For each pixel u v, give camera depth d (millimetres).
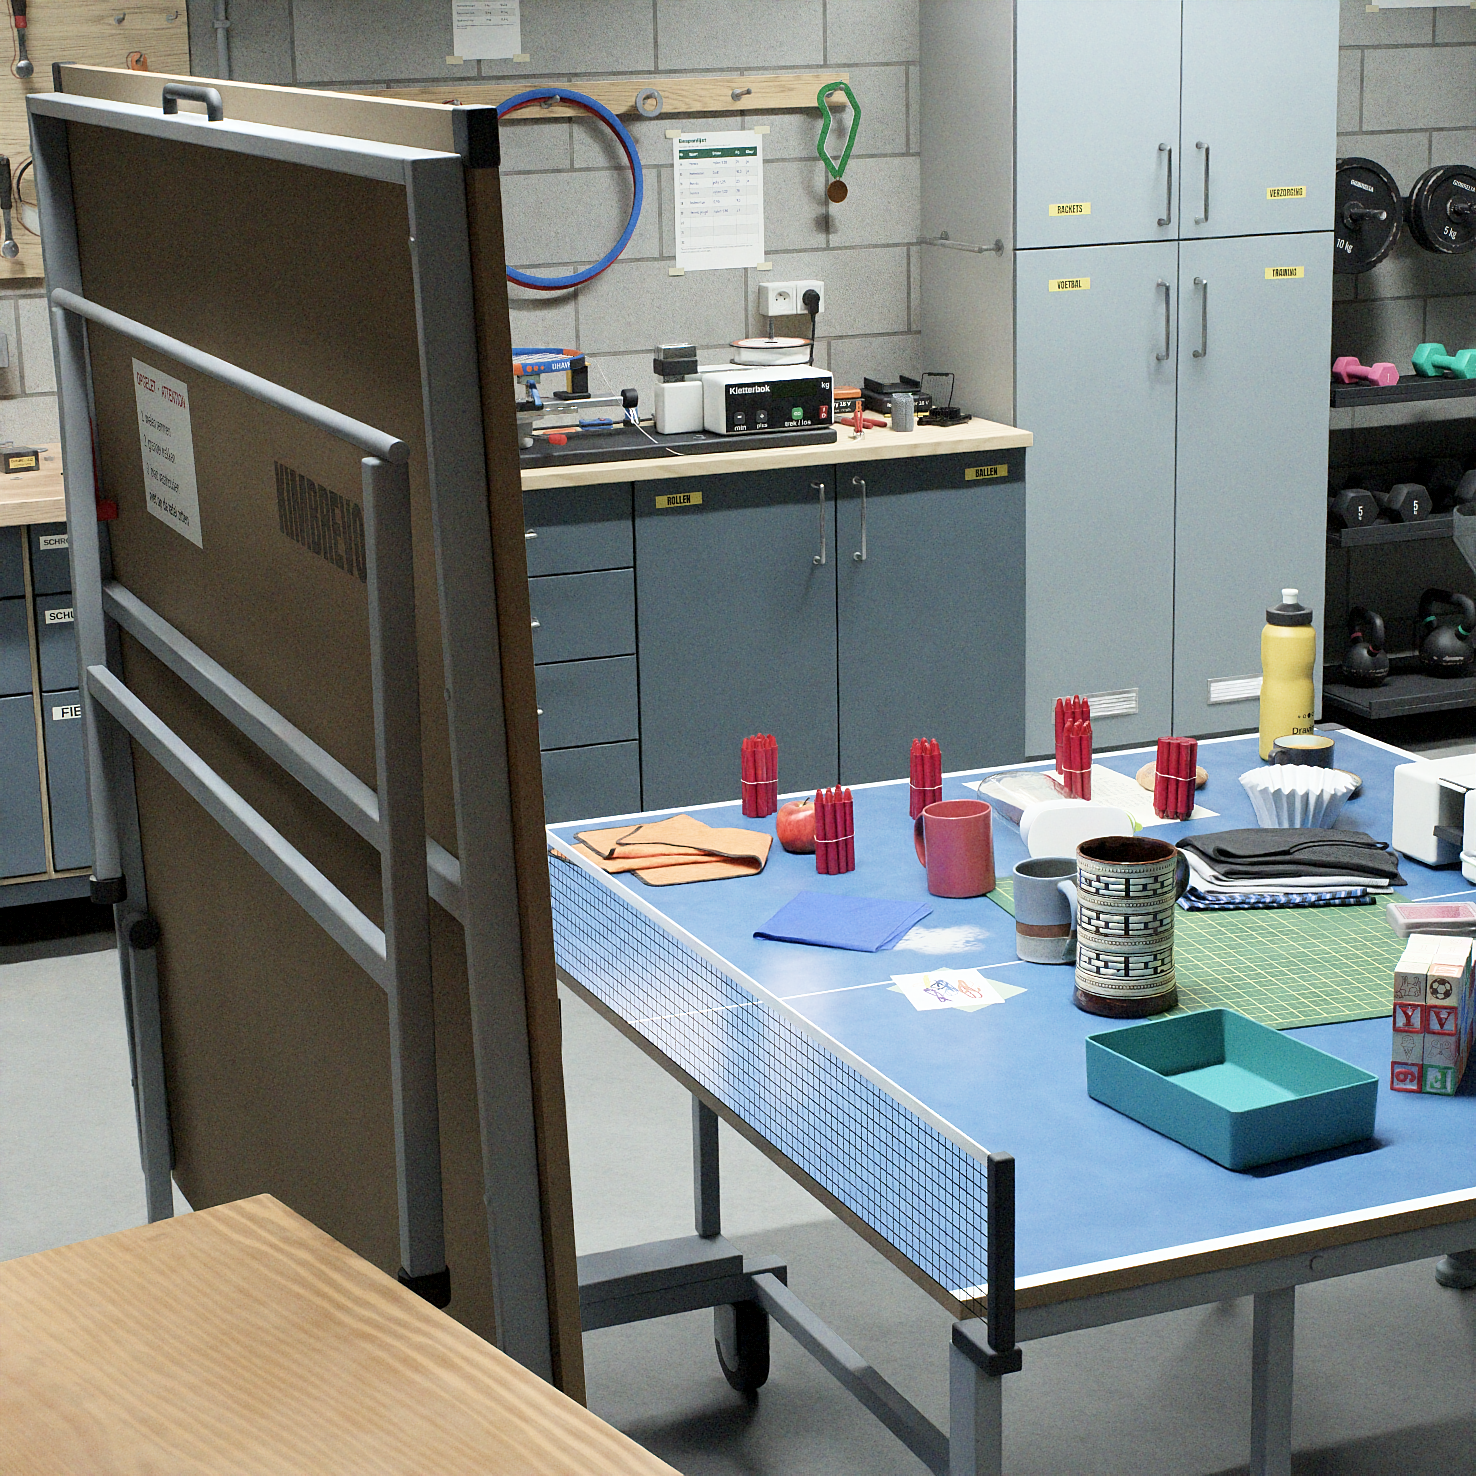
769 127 6818
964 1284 2571
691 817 3995
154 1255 2310
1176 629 6962
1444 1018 2956
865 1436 3955
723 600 6386
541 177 6643
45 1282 2267
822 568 6458
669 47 6692
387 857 2409
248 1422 2041
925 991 3300
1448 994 2949
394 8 6441
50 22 6160
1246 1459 3873
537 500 6181
